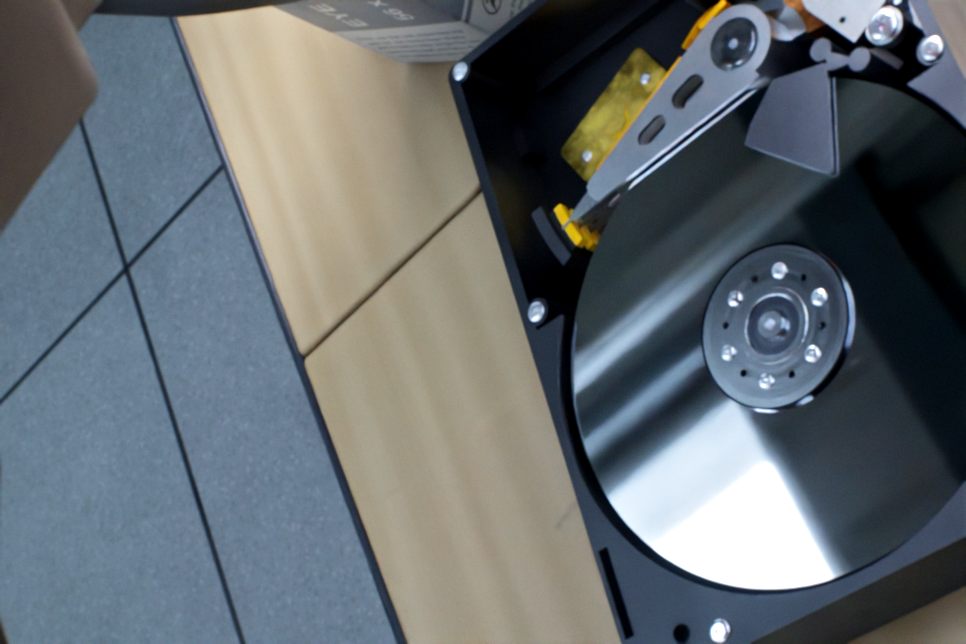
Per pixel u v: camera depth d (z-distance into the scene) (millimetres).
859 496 295
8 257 2139
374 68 438
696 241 329
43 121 90
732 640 302
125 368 1928
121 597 1846
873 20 311
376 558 401
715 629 304
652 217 338
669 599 313
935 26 301
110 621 1850
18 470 2026
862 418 297
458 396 394
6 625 1976
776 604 298
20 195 88
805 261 311
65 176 2092
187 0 142
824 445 301
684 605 310
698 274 327
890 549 289
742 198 324
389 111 430
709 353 320
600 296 342
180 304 1885
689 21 366
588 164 375
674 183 336
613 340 338
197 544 1781
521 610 368
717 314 321
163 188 1952
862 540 293
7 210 87
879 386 297
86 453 1943
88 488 1927
